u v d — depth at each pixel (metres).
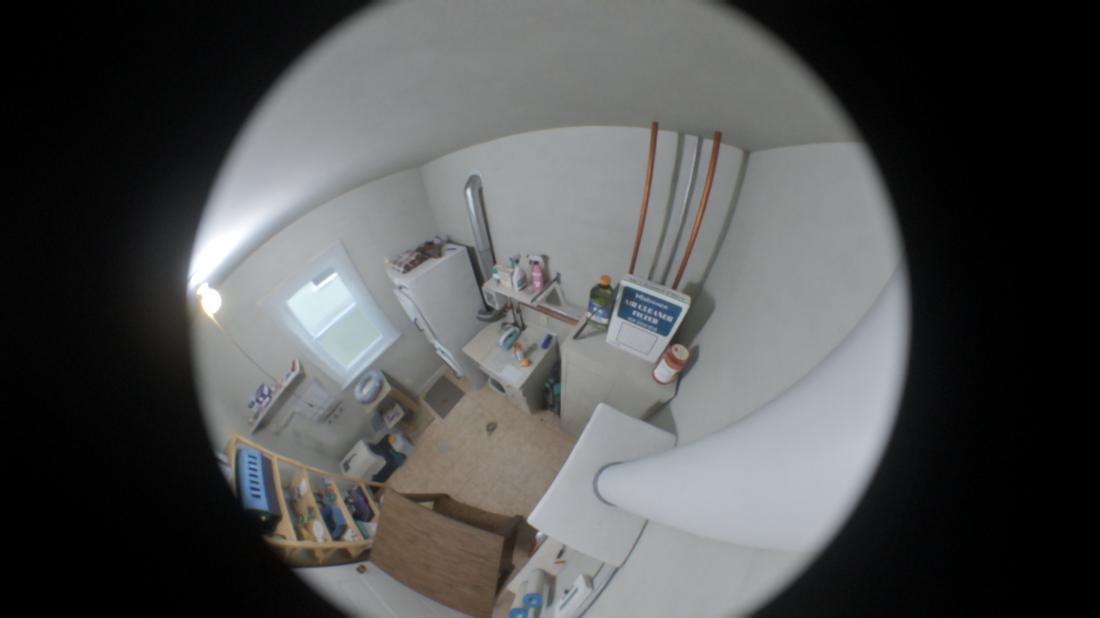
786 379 0.152
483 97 0.236
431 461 1.633
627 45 0.079
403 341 1.823
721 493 0.057
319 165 0.193
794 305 0.170
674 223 0.689
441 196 1.382
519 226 1.181
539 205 1.004
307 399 0.836
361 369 1.394
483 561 0.540
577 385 0.972
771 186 0.238
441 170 1.179
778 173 0.198
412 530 0.603
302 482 0.393
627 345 0.738
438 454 1.704
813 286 0.128
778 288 0.222
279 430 0.557
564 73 0.166
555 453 1.768
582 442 0.457
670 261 0.806
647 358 0.713
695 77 0.100
